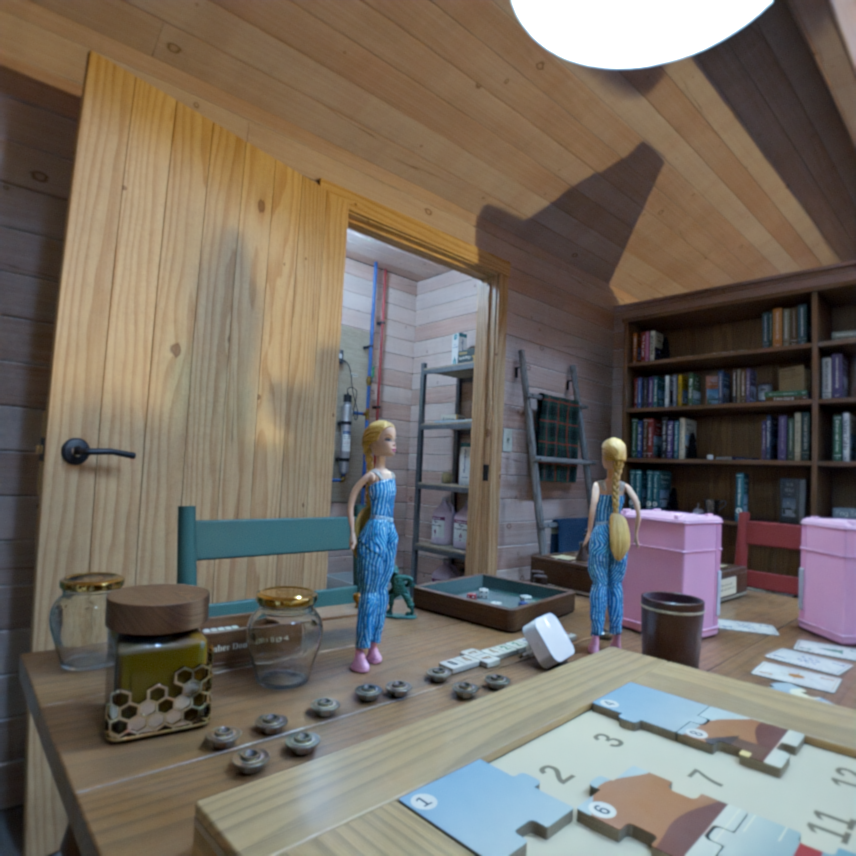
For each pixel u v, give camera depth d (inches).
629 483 121.97
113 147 53.35
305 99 76.13
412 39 73.15
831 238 150.53
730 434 116.91
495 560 107.30
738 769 14.40
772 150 112.48
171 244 58.80
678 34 36.72
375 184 88.97
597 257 127.73
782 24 86.40
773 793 13.23
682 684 19.84
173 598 18.81
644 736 16.27
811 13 70.94
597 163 102.41
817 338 95.53
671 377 118.79
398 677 24.46
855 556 31.61
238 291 66.04
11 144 55.99
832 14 70.59
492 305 109.45
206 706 18.88
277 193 70.65
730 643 31.60
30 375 57.46
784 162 116.87
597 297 134.85
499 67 80.28
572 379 123.97
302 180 74.22
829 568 32.93
